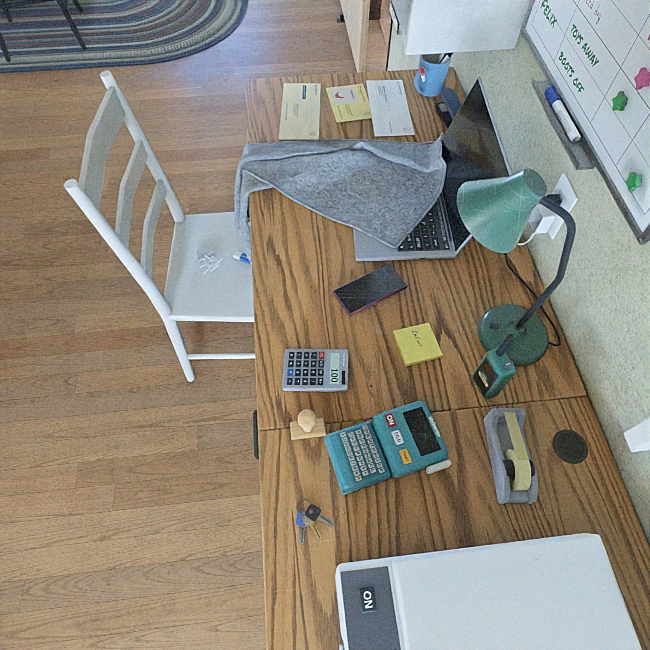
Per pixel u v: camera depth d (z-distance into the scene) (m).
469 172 1.035
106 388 1.725
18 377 1.744
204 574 1.429
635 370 0.782
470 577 0.606
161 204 1.384
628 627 0.580
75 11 2.980
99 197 1.048
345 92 1.369
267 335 0.971
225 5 3.031
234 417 1.674
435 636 0.574
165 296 1.387
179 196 2.204
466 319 0.993
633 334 0.778
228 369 1.767
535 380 0.925
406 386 0.917
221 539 1.478
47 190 2.216
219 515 1.512
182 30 2.883
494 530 0.789
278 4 3.051
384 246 1.072
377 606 0.605
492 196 0.670
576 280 0.922
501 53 1.139
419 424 0.831
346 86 1.382
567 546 0.624
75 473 1.574
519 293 1.027
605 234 0.824
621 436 0.832
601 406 0.881
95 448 1.616
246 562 1.446
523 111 1.062
